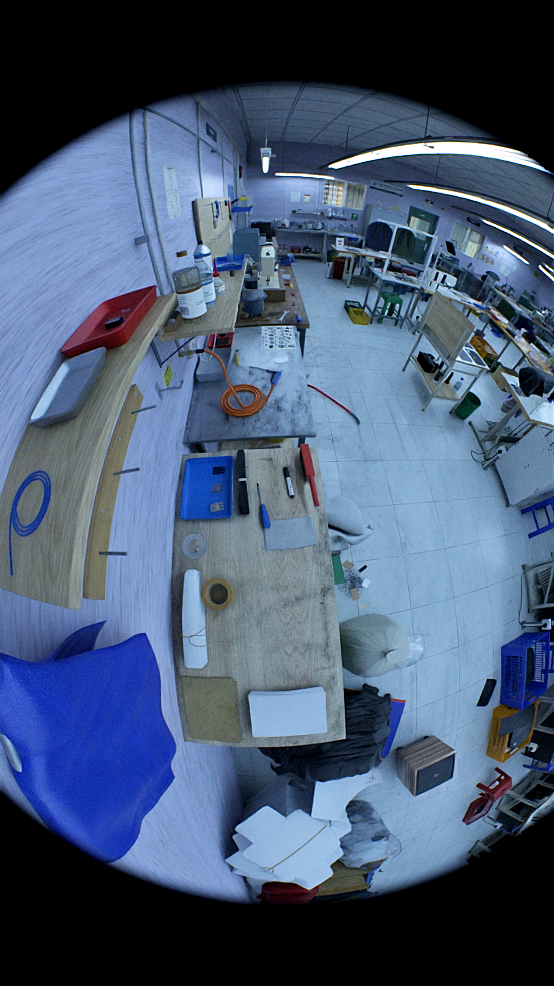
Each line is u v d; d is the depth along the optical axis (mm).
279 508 946
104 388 263
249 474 1000
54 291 213
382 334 2818
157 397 763
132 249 396
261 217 3320
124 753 202
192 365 1136
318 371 2386
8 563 161
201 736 574
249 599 807
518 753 725
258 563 860
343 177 2239
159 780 237
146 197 311
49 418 218
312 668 715
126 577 536
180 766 454
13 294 125
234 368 1237
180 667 690
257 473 1003
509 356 3187
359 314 2969
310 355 2499
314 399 2213
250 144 1338
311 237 3887
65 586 164
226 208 1228
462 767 841
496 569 1603
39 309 197
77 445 225
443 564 1629
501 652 1298
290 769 706
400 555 1656
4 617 161
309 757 708
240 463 981
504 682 1142
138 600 574
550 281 2725
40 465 214
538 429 1366
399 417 2181
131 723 251
